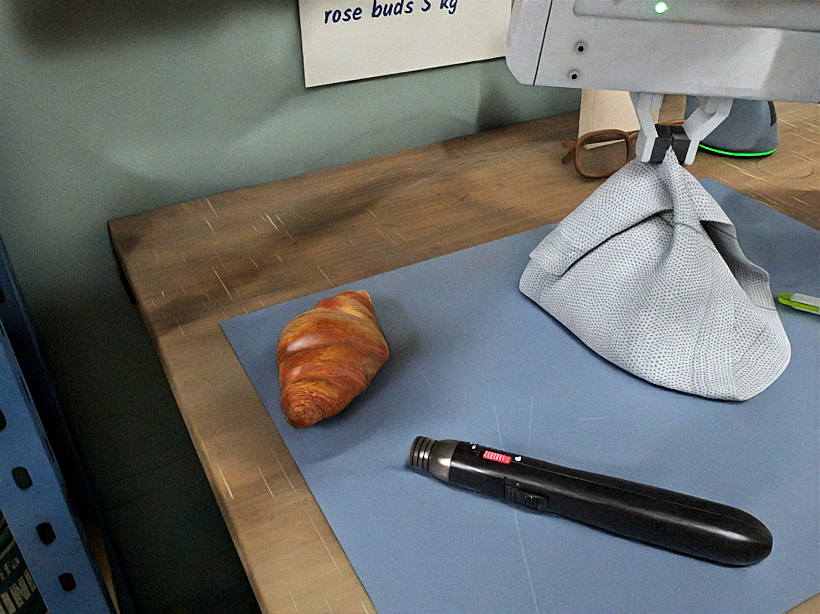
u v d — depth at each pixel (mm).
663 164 462
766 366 468
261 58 669
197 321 537
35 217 647
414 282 565
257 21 652
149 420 792
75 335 712
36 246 658
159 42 625
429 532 377
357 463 417
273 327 525
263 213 668
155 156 668
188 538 893
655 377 455
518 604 343
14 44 580
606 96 731
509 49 426
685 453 414
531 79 427
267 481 411
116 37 610
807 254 576
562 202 663
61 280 682
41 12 578
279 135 709
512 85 798
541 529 376
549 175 709
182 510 869
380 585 354
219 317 540
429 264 585
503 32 759
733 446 417
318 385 430
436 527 380
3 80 588
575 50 413
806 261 568
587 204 494
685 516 352
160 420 799
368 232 633
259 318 535
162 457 822
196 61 645
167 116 656
